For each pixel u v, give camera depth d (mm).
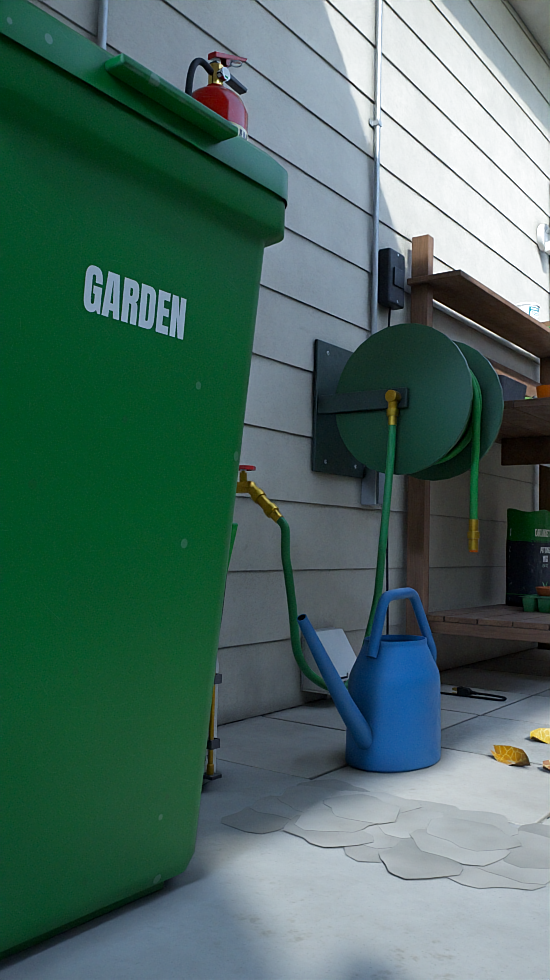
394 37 2727
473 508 2200
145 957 865
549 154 3951
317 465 2303
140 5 1804
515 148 3598
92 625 888
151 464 943
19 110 771
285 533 1877
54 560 843
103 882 923
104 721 910
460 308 2987
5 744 809
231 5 2054
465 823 1302
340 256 2439
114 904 972
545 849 1200
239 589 2050
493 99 3399
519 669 3014
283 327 2210
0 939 820
